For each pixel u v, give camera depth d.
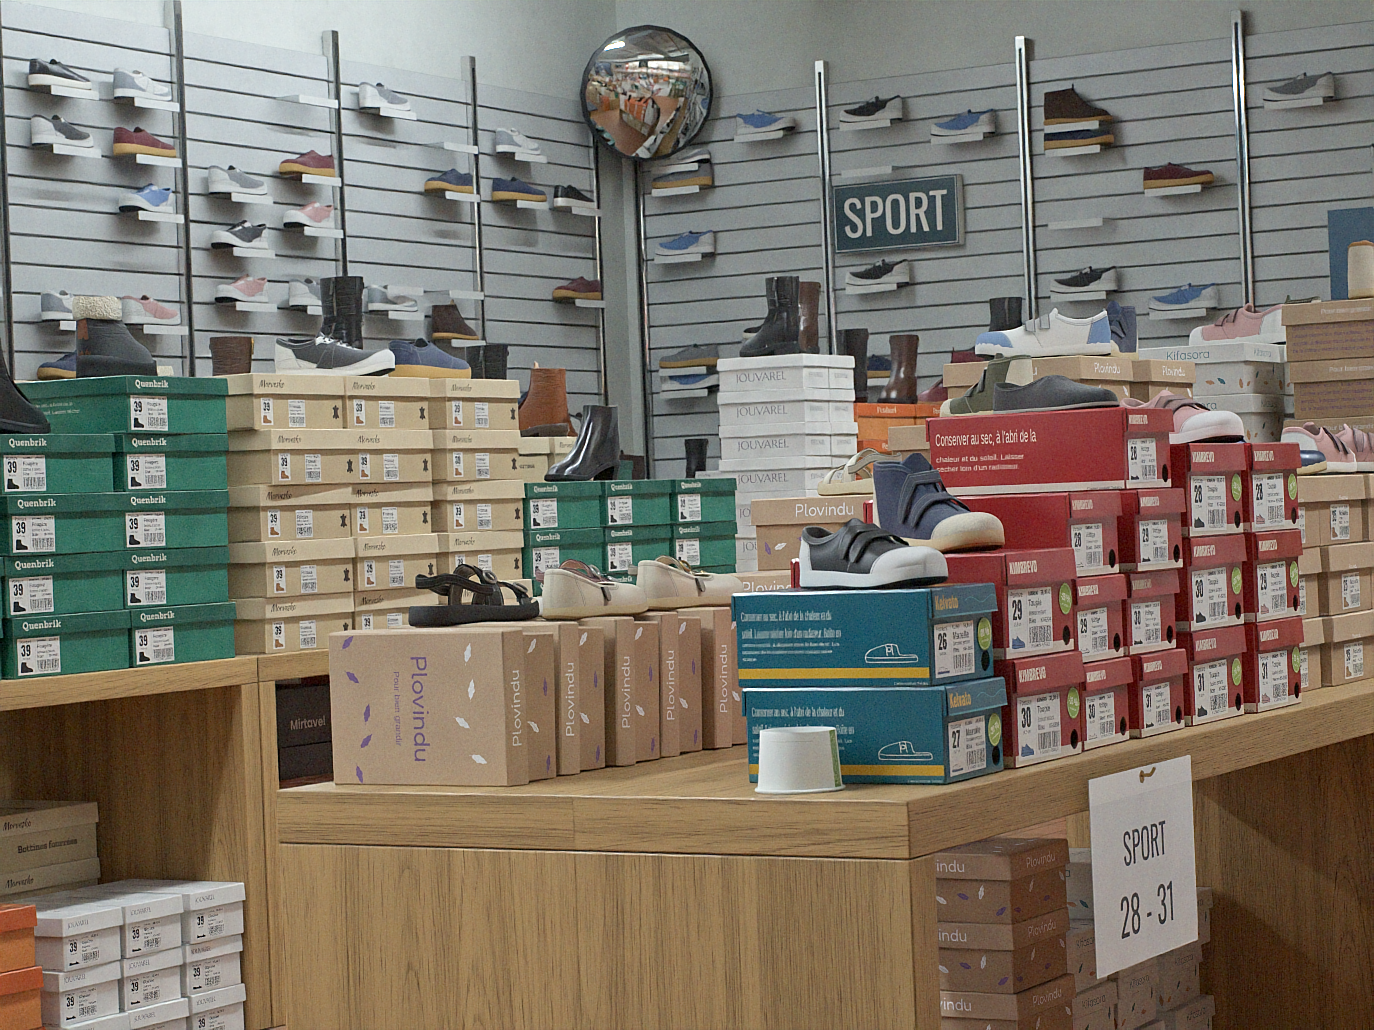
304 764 7.310
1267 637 3.805
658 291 13.725
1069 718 3.273
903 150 13.093
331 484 6.839
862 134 13.191
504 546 7.450
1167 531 3.545
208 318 11.221
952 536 3.207
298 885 3.240
